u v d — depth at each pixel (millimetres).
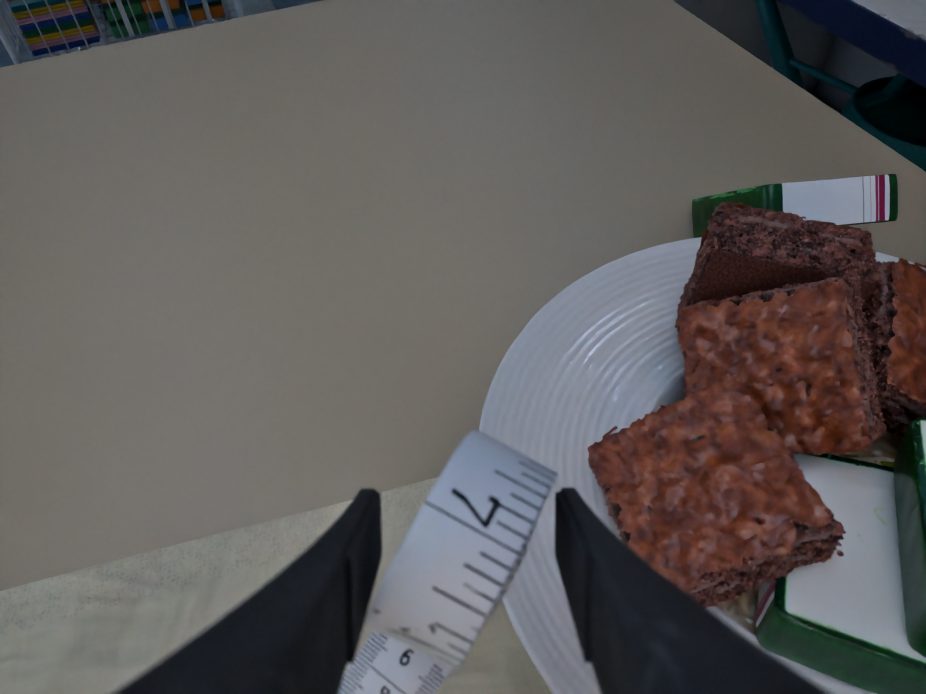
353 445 362
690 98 571
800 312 278
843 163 506
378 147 540
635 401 333
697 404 269
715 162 512
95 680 290
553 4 694
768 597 251
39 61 653
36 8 1520
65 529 337
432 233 471
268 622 89
